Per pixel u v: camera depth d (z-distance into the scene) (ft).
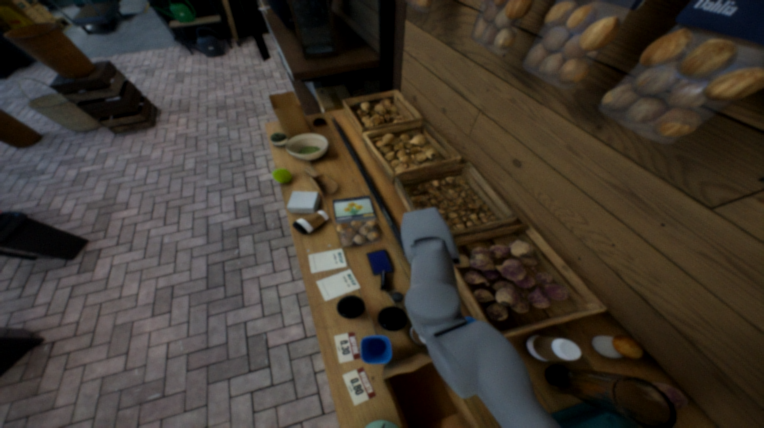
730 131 1.081
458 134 3.006
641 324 1.781
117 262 5.526
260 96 9.716
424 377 1.839
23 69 12.421
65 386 4.145
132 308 4.889
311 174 3.053
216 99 9.737
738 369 1.363
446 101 2.971
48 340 4.598
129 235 5.960
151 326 4.666
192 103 9.621
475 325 0.842
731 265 1.233
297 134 3.660
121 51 13.285
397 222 2.687
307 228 2.508
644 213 1.498
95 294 5.100
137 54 12.932
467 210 2.617
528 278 2.083
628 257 1.684
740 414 1.435
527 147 2.131
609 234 1.745
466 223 2.606
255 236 5.778
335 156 3.388
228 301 4.888
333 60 4.079
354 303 1.868
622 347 1.684
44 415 3.923
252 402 3.913
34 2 15.322
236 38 12.575
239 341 4.443
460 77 2.575
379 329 2.053
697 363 1.542
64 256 5.434
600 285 1.972
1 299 5.123
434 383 1.815
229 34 13.515
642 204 1.490
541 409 0.642
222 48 12.170
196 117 8.995
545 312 2.074
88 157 7.861
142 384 4.116
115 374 4.222
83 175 7.352
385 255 2.408
